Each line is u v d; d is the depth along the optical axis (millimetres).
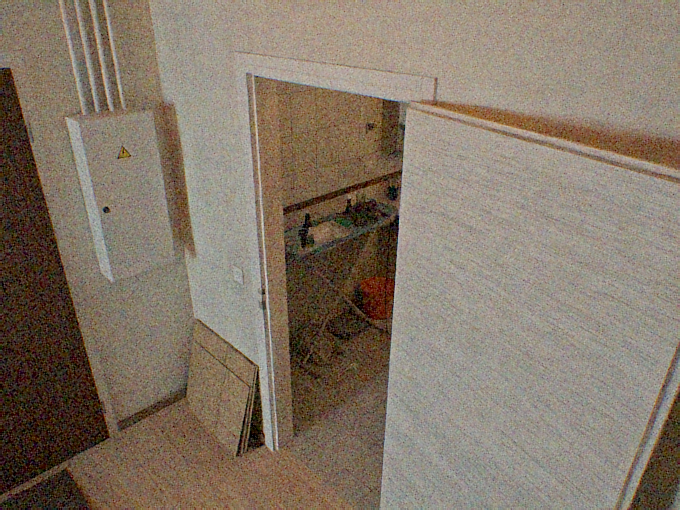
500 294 1247
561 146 1039
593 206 982
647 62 1013
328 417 3122
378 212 3521
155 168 2472
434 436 1644
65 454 2795
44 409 2622
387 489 2020
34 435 2631
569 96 1143
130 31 2325
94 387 2781
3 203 2178
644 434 1010
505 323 1256
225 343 2875
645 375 973
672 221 864
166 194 2725
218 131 2256
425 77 1384
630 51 1029
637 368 984
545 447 1240
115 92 2370
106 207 2338
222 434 2931
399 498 1951
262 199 2205
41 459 2704
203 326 3025
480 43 1255
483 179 1205
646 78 1024
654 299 923
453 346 1451
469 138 1211
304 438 2974
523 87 1212
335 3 1546
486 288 1284
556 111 1174
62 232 2405
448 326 1449
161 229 2605
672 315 902
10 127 2101
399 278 1599
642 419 1000
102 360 2793
